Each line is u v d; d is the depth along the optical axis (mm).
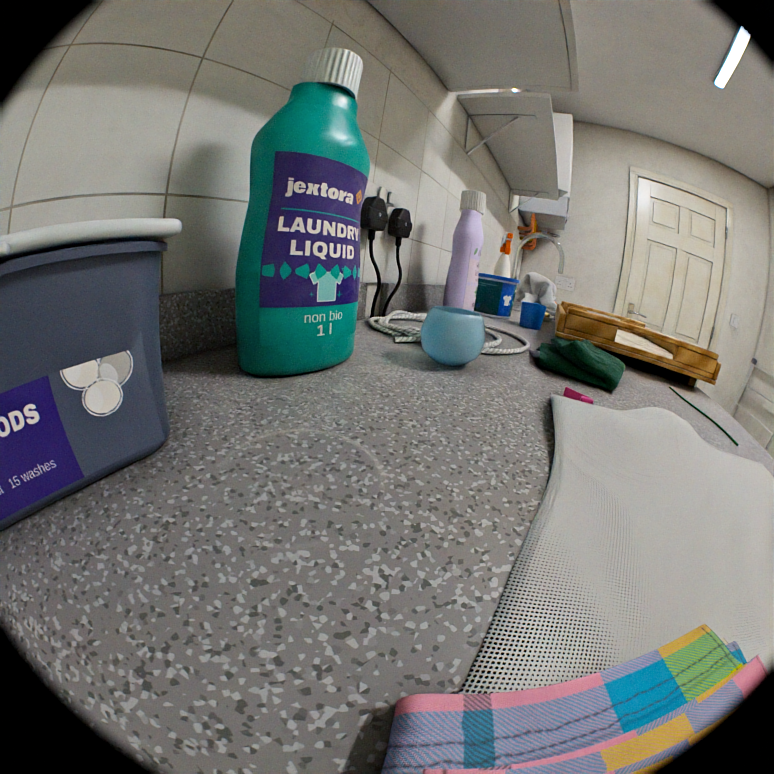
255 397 174
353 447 141
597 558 79
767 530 52
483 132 689
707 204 1030
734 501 86
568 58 258
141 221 68
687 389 320
